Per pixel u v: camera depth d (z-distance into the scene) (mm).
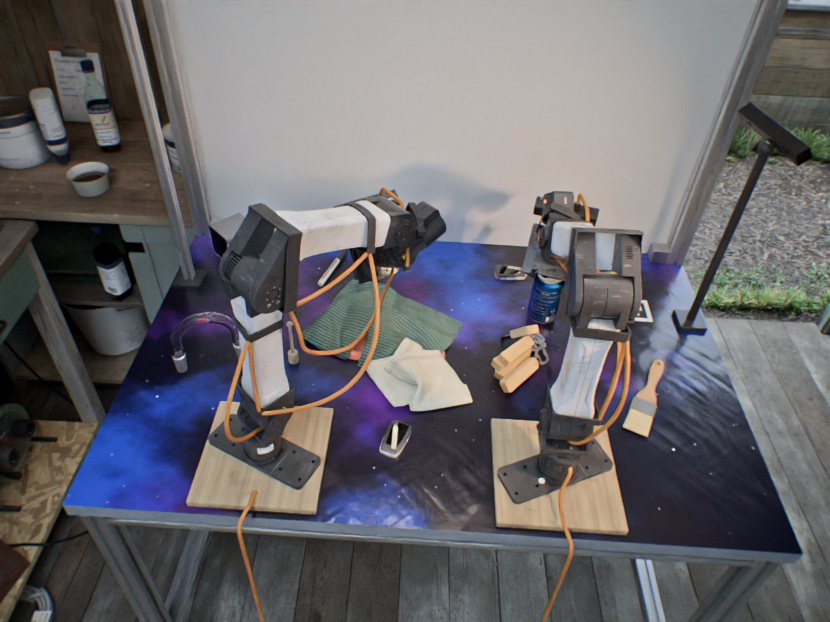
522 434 1195
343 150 1494
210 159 1528
